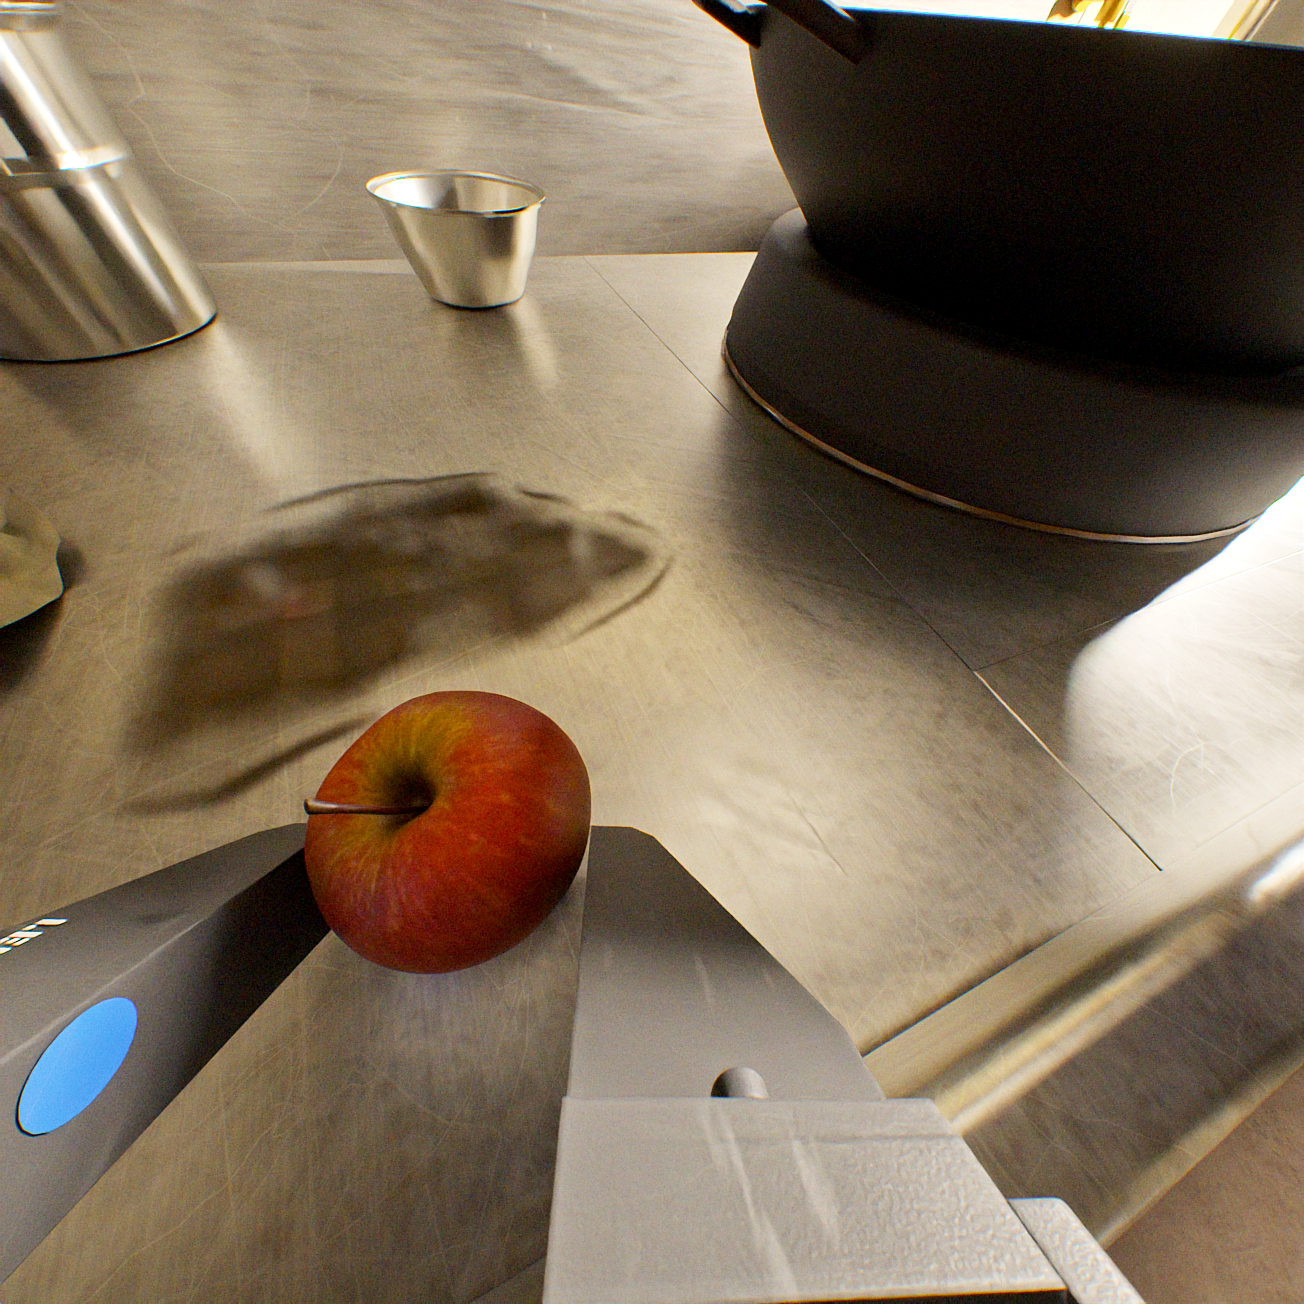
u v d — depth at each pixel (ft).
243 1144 0.319
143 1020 0.207
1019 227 0.576
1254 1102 0.291
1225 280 0.533
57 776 0.452
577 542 0.706
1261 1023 0.311
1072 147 0.486
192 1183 0.308
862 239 0.769
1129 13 1.830
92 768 0.459
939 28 0.485
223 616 0.576
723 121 1.708
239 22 1.209
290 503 0.709
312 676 0.536
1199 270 0.532
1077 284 0.607
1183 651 0.670
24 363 0.892
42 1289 0.279
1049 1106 0.278
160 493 0.704
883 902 0.442
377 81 1.360
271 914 0.285
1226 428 0.675
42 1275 0.282
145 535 0.650
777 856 0.459
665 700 0.555
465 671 0.558
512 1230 0.306
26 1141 0.165
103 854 0.416
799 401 0.909
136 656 0.536
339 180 1.483
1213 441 0.687
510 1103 0.341
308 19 1.242
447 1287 0.291
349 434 0.834
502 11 1.343
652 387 1.032
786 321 0.908
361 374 0.967
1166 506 0.752
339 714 0.513
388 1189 0.312
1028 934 0.435
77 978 0.195
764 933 0.419
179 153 1.334
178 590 0.598
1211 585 0.766
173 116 1.283
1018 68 0.466
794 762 0.520
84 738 0.476
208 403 0.859
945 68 0.504
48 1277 0.282
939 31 0.487
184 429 0.805
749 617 0.645
